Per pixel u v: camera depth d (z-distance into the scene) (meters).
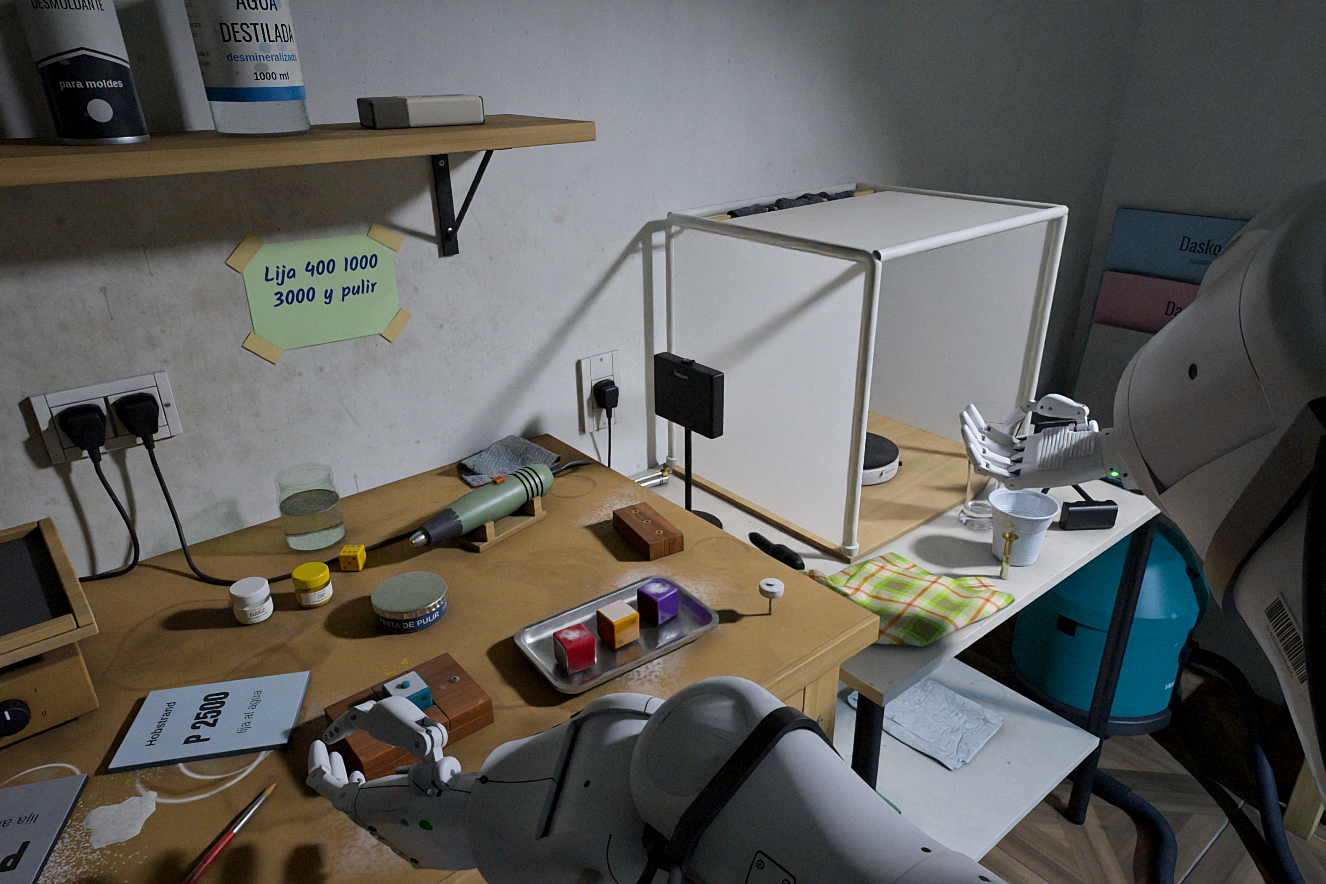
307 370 1.034
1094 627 1.758
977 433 1.004
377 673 0.793
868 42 1.465
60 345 0.873
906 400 1.554
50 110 0.738
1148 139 2.049
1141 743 1.882
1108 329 2.128
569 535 1.011
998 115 1.770
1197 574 1.745
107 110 0.738
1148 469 0.310
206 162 0.735
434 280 1.100
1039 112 1.862
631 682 0.775
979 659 2.137
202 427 0.980
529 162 1.133
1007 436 1.016
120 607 0.897
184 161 0.725
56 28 0.705
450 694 0.726
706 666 0.793
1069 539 1.219
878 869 0.338
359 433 1.100
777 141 1.403
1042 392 2.292
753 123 1.359
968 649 2.172
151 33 0.842
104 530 0.950
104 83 0.732
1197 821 1.699
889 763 1.539
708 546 0.984
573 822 0.431
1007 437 1.015
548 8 1.085
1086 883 1.576
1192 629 1.786
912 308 1.491
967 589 1.102
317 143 0.784
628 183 1.243
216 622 0.869
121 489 0.948
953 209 1.280
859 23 1.438
